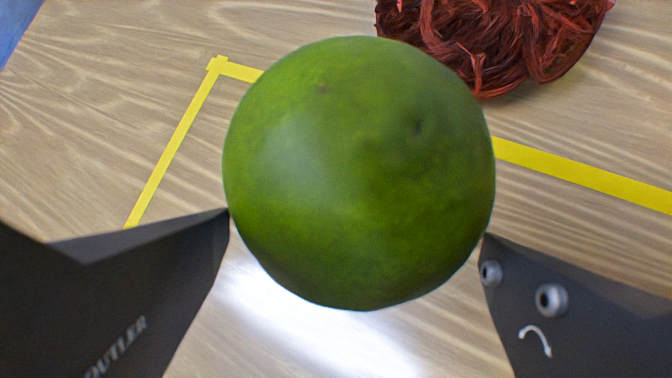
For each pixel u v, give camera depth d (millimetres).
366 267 82
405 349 238
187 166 338
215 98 350
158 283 78
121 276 67
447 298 239
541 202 236
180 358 287
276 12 357
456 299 237
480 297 232
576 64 252
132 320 71
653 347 54
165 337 83
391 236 79
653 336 54
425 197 80
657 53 236
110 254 64
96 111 404
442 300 239
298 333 263
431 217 81
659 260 205
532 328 83
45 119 434
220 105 346
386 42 94
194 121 351
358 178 77
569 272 78
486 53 224
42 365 52
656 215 212
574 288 72
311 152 78
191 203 325
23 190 411
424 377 230
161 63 390
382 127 78
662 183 216
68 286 55
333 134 78
